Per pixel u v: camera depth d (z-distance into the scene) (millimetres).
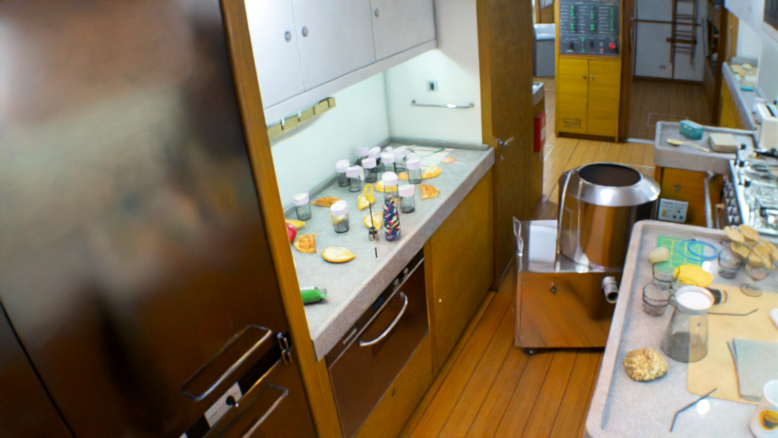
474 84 2679
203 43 1014
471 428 2286
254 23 1512
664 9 7064
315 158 2454
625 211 2231
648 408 1157
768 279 1525
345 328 1657
